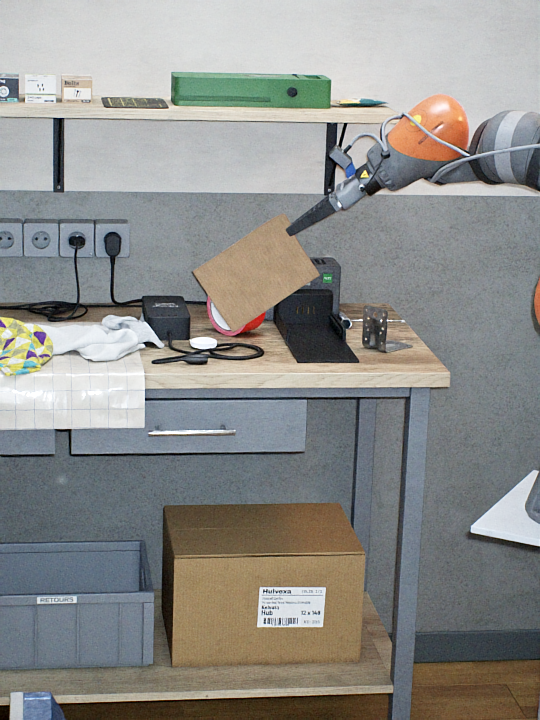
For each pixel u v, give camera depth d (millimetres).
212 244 3726
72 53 3573
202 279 3304
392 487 3940
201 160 3672
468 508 3981
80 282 3708
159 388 3180
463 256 3813
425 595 4026
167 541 3604
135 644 3476
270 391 3248
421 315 3837
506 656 4087
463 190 3772
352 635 3530
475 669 4038
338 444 3893
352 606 3513
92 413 3145
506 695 3909
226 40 3611
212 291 3311
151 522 3881
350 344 3436
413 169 3195
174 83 3453
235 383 3197
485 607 4057
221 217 3712
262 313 3465
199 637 3483
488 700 3881
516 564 4038
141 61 3598
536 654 4096
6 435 3194
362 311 3724
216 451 3260
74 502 3842
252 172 3695
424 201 3766
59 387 3132
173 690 3391
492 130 3075
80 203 3661
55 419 3133
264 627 3498
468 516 3987
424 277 3814
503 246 3820
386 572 3996
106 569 3723
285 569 3469
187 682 3428
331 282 3609
